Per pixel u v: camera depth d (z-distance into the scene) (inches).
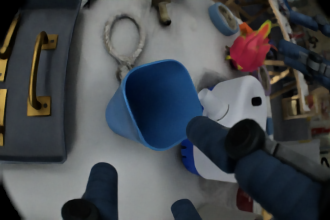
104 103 7.59
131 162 8.02
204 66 12.19
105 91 7.68
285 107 108.81
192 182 10.17
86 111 7.01
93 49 7.44
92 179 2.58
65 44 6.42
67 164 6.12
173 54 10.52
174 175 9.43
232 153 2.00
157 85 6.72
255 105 8.15
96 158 7.00
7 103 4.46
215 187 11.43
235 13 84.65
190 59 11.39
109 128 7.60
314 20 4.03
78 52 6.95
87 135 6.91
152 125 7.45
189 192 9.93
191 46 11.66
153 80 6.51
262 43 11.92
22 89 5.01
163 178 8.97
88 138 6.92
